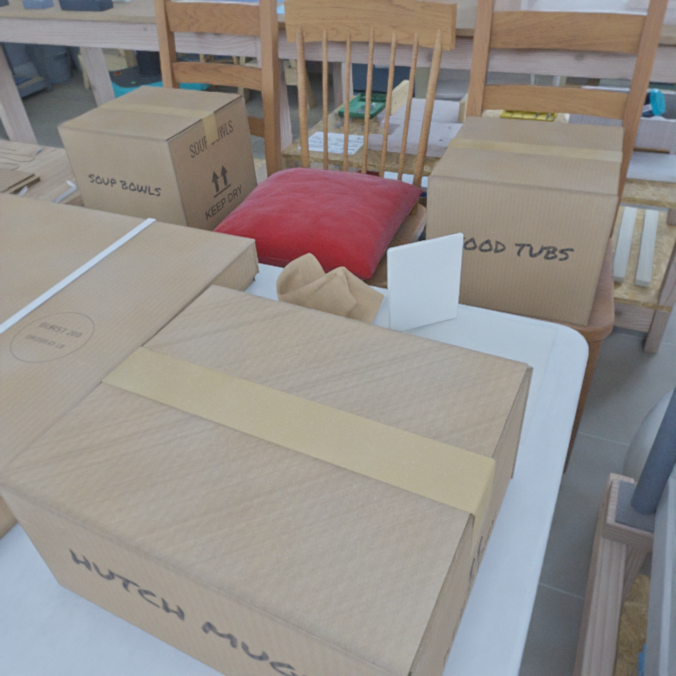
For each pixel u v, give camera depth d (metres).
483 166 1.146
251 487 0.411
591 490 1.440
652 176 1.622
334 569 0.361
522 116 2.035
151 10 1.873
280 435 0.445
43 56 4.309
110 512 0.402
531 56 1.476
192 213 1.495
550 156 1.162
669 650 0.694
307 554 0.369
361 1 1.467
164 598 0.412
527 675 1.132
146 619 0.461
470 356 0.501
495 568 0.508
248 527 0.387
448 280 0.733
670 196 1.552
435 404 0.461
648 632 0.763
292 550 0.372
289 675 0.389
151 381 0.500
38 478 0.428
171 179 1.417
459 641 0.463
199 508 0.400
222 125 1.528
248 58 3.665
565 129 1.263
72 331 0.695
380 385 0.481
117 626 0.488
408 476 0.409
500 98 1.431
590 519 1.380
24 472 0.433
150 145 1.382
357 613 0.339
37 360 0.657
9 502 0.443
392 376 0.488
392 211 1.420
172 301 0.729
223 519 0.393
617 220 2.081
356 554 0.367
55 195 1.888
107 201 1.554
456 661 0.452
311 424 0.451
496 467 0.432
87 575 0.464
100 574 0.447
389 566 0.360
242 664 0.419
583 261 1.119
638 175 1.634
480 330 0.753
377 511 0.390
